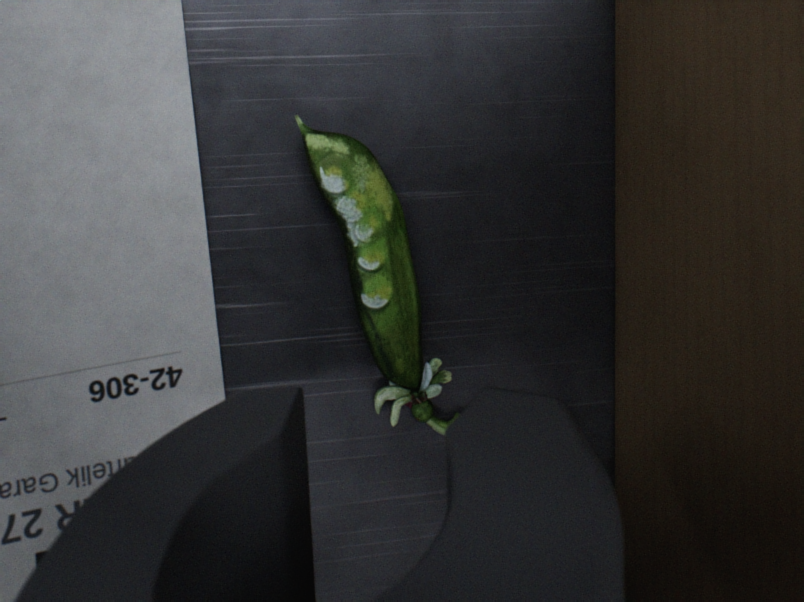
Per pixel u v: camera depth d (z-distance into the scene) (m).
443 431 0.264
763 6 0.202
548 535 0.124
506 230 0.280
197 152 0.266
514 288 0.278
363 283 0.260
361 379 0.266
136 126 0.264
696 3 0.236
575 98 0.290
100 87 0.264
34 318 0.253
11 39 0.261
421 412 0.261
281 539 0.159
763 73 0.200
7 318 0.252
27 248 0.255
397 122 0.279
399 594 0.114
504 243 0.279
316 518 0.259
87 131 0.262
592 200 0.286
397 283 0.262
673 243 0.242
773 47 0.197
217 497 0.141
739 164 0.209
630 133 0.276
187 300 0.260
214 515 0.140
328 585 0.257
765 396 0.192
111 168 0.262
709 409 0.217
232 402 0.174
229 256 0.265
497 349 0.274
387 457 0.264
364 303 0.260
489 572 0.117
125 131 0.264
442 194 0.278
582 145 0.288
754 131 0.203
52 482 0.248
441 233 0.276
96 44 0.265
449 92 0.283
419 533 0.263
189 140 0.266
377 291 0.260
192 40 0.271
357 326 0.268
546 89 0.288
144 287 0.259
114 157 0.262
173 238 0.262
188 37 0.271
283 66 0.275
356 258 0.261
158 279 0.260
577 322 0.280
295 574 0.167
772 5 0.198
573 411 0.276
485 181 0.281
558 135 0.287
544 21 0.291
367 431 0.264
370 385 0.266
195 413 0.256
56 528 0.246
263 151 0.270
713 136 0.222
